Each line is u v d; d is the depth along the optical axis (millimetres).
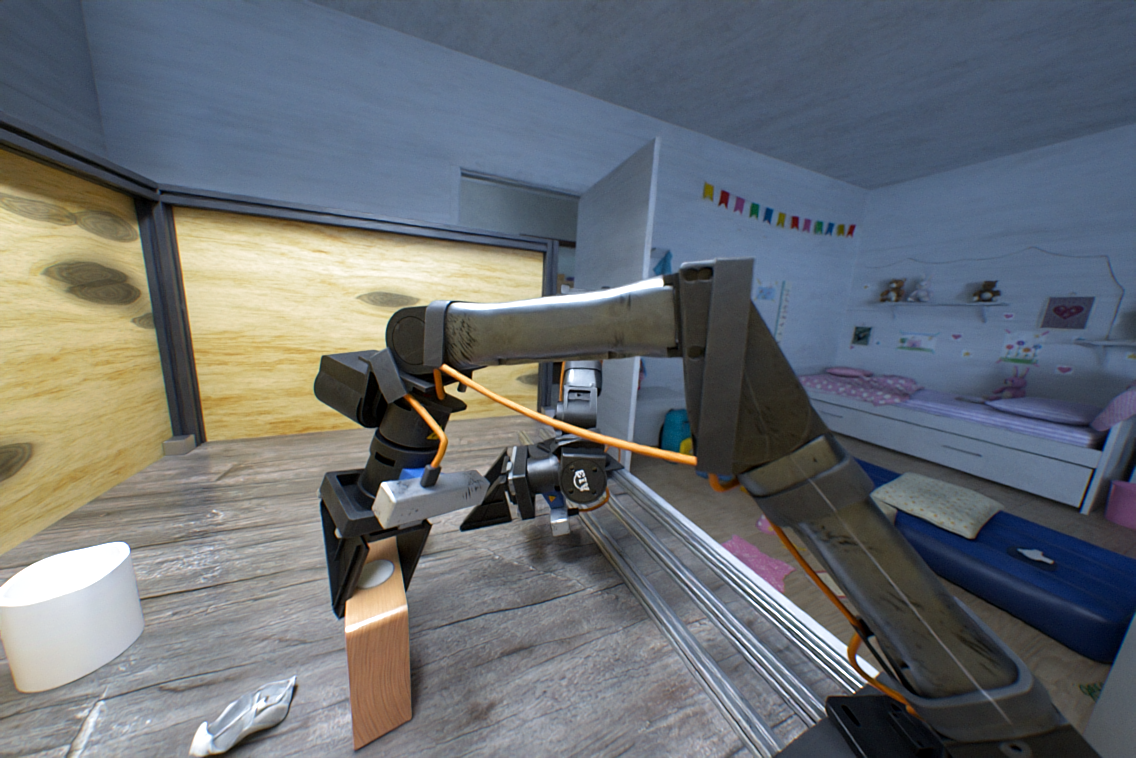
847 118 2509
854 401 3169
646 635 389
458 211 2198
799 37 1817
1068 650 1165
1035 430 2259
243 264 801
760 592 436
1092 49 1797
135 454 674
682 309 185
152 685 315
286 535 521
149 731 282
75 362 561
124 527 520
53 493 522
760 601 423
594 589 449
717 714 315
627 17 1748
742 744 294
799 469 189
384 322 946
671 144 2728
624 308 210
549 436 930
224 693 312
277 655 347
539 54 2034
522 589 443
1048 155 2730
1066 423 2249
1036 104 2250
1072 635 1145
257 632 369
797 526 203
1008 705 172
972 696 179
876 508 189
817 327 3914
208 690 313
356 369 293
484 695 321
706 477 2246
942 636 183
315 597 416
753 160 3087
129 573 348
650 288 202
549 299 231
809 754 270
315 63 1803
